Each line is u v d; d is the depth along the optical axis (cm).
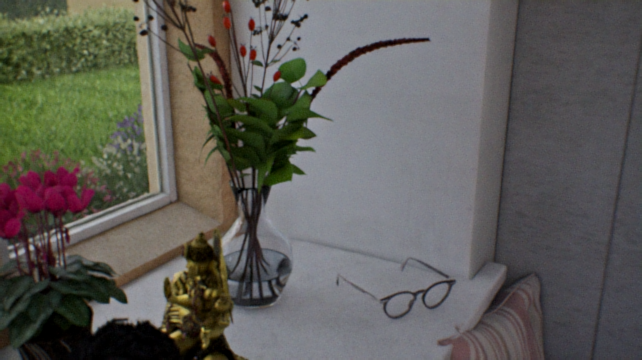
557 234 109.0
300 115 82.2
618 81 97.8
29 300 68.5
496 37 94.0
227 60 115.3
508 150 109.5
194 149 117.3
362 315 91.7
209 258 62.5
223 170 119.4
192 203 120.7
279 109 90.0
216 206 120.5
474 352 86.0
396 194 106.0
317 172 113.0
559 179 106.4
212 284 63.0
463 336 86.9
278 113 90.0
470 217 100.5
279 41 109.5
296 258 110.6
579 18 98.3
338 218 113.4
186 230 115.3
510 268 115.1
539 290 111.5
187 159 118.1
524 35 103.1
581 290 109.5
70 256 77.7
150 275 104.2
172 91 114.5
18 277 79.0
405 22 96.7
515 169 109.8
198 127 116.0
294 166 88.1
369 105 103.9
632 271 104.3
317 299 96.3
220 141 86.8
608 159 101.6
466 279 102.9
